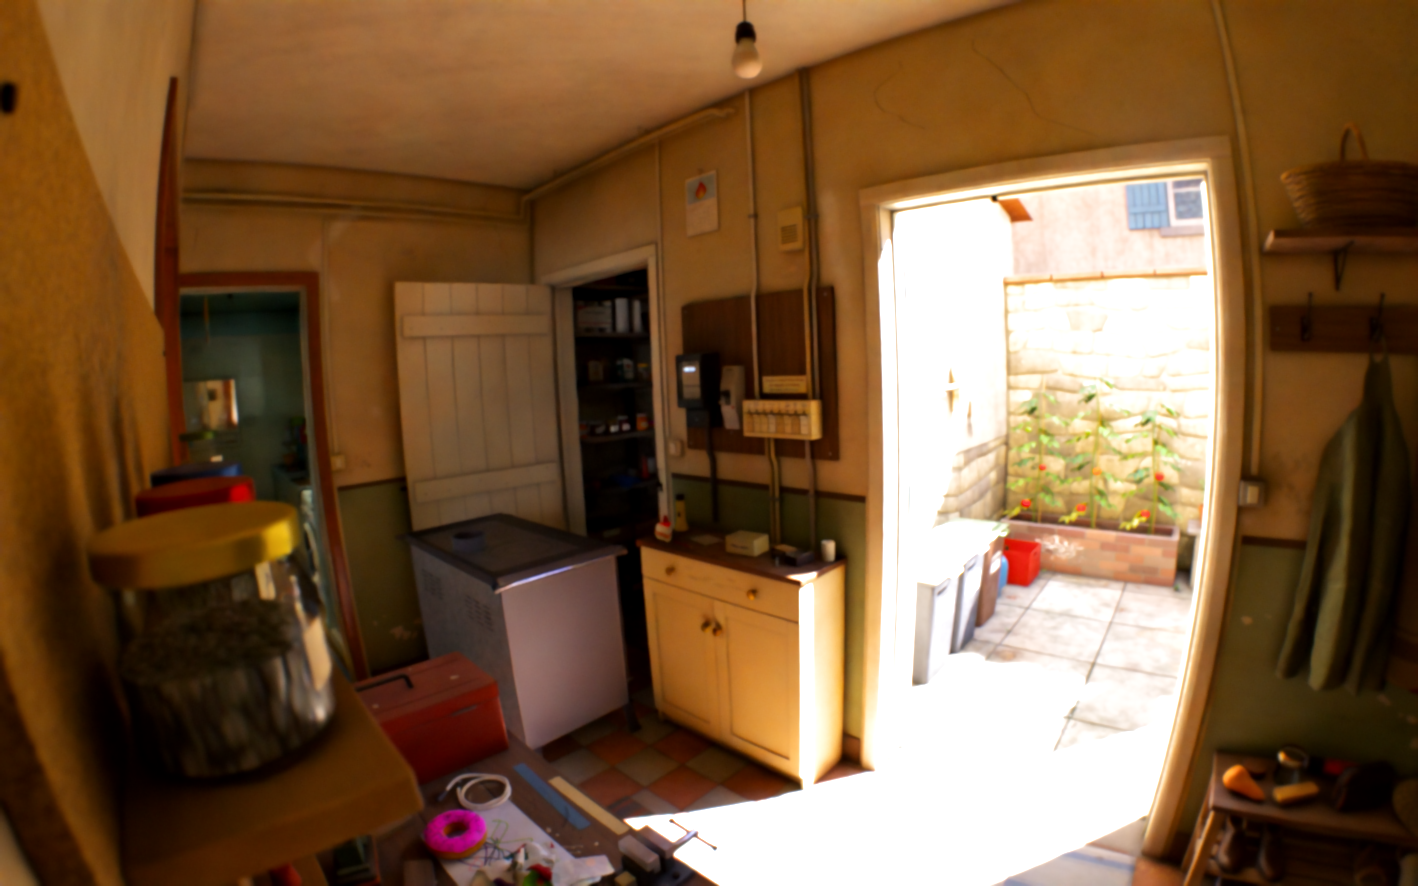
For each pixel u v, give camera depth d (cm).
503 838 82.9
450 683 105.0
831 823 182.8
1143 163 130.8
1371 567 95.7
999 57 151.8
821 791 201.0
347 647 258.1
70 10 14.2
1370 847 88.3
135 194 45.5
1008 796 184.4
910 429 207.7
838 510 211.3
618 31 164.9
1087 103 138.2
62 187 14.5
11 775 7.2
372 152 231.9
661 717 253.0
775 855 169.4
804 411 205.5
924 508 341.8
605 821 88.8
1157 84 124.5
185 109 135.0
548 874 72.1
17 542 9.7
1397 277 92.7
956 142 165.8
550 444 322.9
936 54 164.5
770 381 222.5
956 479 378.4
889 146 180.7
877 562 201.1
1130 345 386.0
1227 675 128.9
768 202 215.6
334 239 244.5
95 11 18.1
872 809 188.2
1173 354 366.8
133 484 32.2
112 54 24.3
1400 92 82.5
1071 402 420.9
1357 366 102.6
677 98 219.1
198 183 192.9
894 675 211.0
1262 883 99.0
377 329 265.2
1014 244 664.4
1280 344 114.3
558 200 306.2
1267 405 119.3
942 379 352.1
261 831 13.4
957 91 162.5
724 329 234.7
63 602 12.6
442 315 275.4
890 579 203.2
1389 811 83.9
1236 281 119.9
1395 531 92.2
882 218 188.2
